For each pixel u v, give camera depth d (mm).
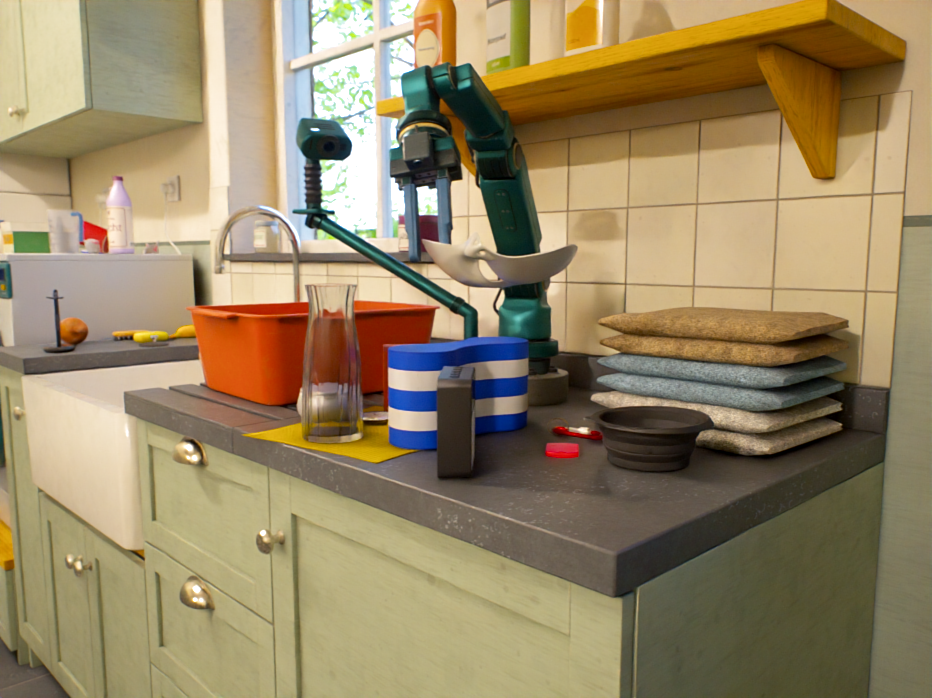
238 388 1308
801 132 1010
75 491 1617
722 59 998
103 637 1664
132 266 2331
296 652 1055
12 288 2115
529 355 1252
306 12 2475
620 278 1351
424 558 832
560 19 1402
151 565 1405
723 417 942
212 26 2331
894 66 1019
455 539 792
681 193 1252
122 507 1426
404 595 877
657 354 1001
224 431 1112
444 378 826
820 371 967
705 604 744
